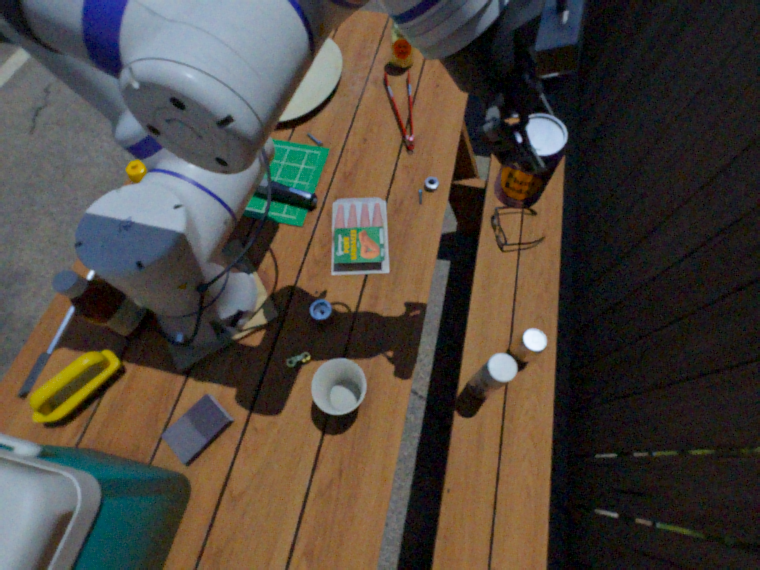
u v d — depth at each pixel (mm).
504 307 1163
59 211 1844
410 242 890
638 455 1032
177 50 251
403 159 991
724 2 1005
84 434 727
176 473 675
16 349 1567
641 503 936
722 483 723
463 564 902
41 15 267
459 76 367
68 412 711
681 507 810
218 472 697
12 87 2198
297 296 837
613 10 1823
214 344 778
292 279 854
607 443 1137
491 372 850
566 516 1310
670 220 1046
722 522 707
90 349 793
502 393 1060
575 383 1425
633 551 930
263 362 778
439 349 1551
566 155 1956
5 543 367
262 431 725
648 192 1184
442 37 322
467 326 1141
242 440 720
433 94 1086
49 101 2149
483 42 334
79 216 1831
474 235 1741
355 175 971
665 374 941
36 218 1828
